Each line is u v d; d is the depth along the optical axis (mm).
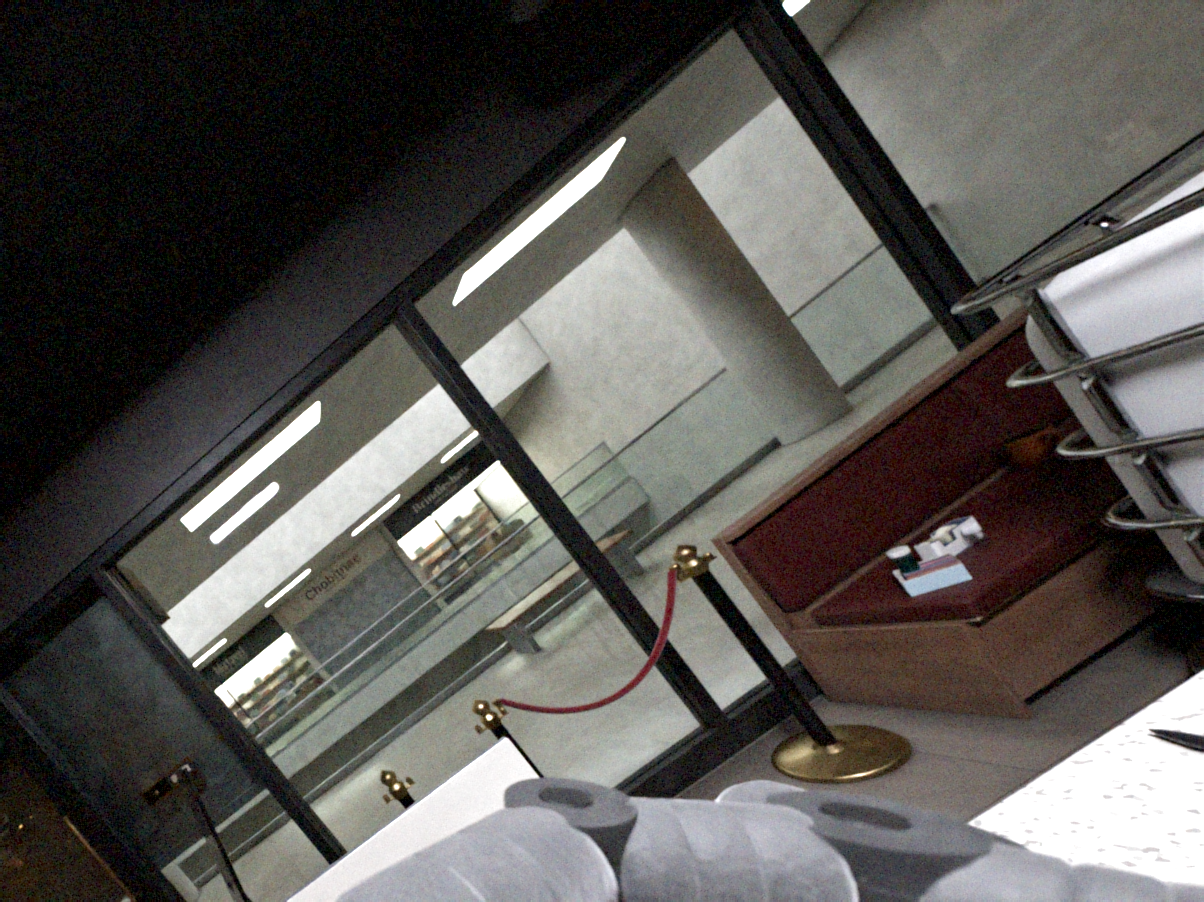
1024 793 279
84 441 1653
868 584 1369
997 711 1193
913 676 1307
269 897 3497
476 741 3338
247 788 1929
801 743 1491
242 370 1607
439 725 4209
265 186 1450
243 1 972
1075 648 1128
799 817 65
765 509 1471
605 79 1477
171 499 1669
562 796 81
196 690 1731
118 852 1805
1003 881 51
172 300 1574
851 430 3501
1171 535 884
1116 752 267
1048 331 823
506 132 1503
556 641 3986
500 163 1513
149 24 905
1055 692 1159
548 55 1478
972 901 52
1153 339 736
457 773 179
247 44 1107
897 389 3571
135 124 1025
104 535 1681
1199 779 237
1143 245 726
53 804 1964
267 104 1251
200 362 1611
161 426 1637
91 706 1912
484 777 178
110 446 1651
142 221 1288
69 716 1920
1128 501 941
